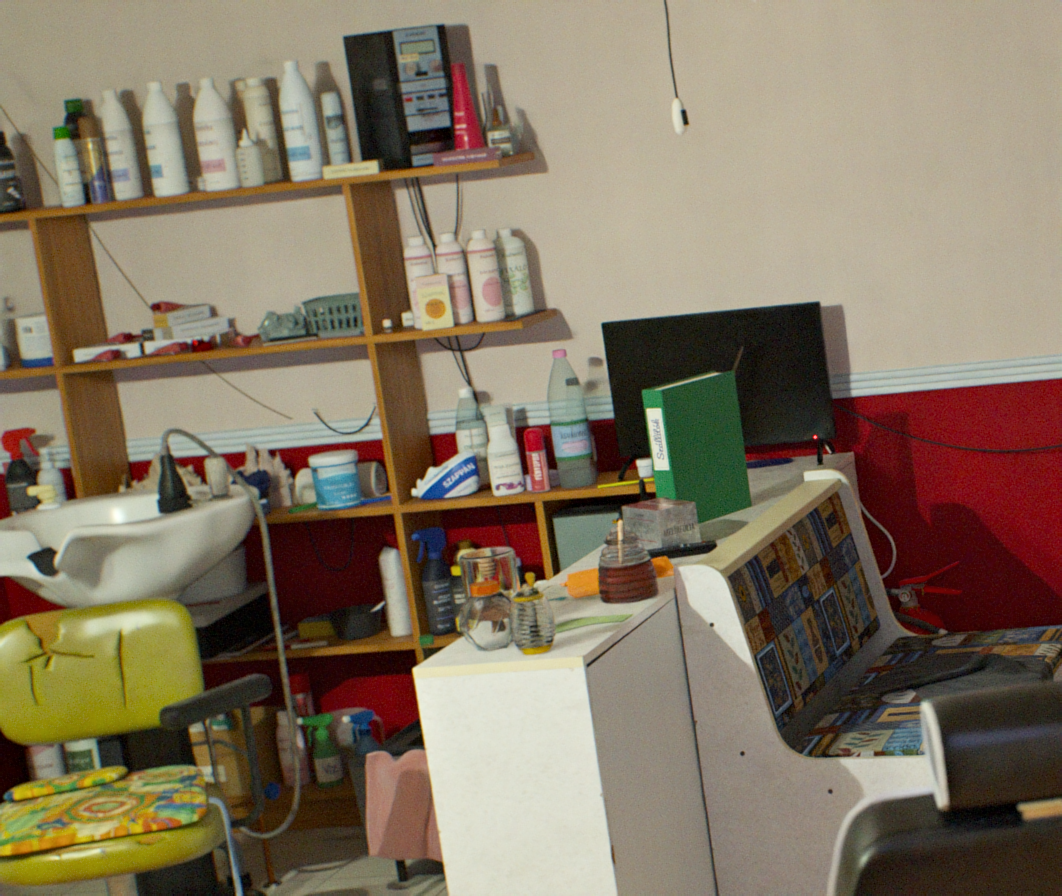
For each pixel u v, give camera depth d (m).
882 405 7.128
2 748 7.628
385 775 6.703
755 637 5.814
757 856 5.775
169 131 7.083
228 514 6.491
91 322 7.409
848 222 7.048
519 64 7.128
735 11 6.994
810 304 6.992
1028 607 7.163
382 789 6.726
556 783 5.223
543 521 7.080
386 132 6.987
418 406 7.304
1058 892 2.863
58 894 7.090
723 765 5.748
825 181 7.038
